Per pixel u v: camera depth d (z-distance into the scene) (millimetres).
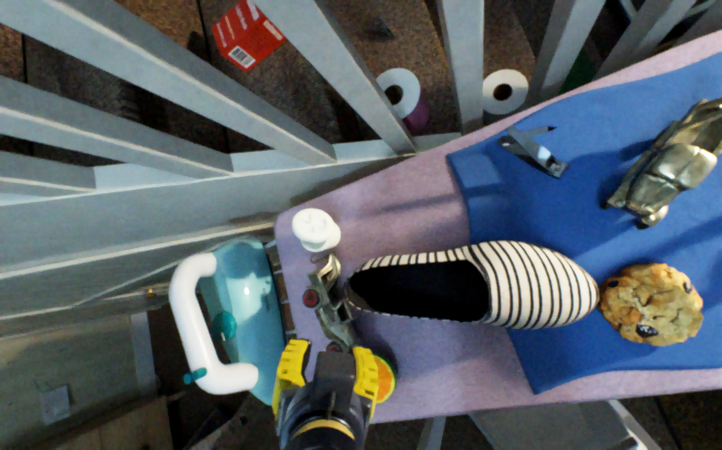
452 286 337
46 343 1421
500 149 346
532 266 277
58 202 331
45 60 485
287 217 454
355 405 175
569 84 857
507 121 347
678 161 243
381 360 353
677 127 264
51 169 306
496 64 791
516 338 327
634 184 270
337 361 169
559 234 318
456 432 1135
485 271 276
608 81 312
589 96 316
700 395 885
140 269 732
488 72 797
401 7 688
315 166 436
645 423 931
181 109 519
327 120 509
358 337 378
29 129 224
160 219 463
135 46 187
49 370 1402
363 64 287
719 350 266
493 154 348
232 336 402
